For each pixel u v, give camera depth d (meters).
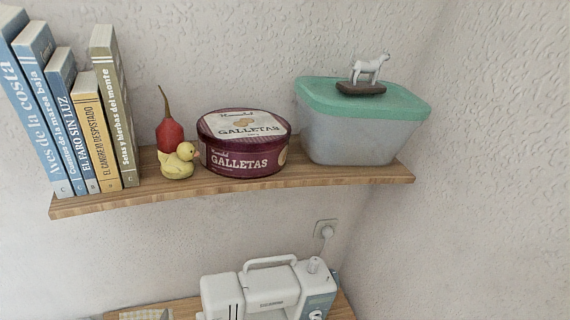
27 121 0.411
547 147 0.451
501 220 0.542
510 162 0.504
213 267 1.065
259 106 0.648
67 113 0.415
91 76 0.440
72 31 0.461
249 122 0.577
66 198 0.531
